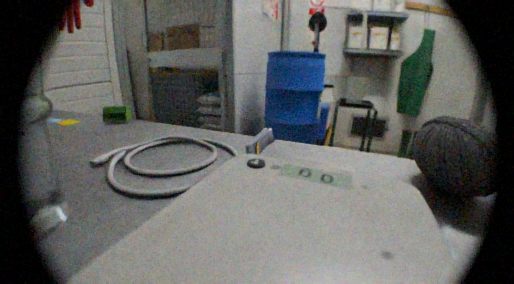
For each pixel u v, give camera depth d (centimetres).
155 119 217.7
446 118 17.5
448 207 16.4
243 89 186.4
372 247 10.5
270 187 16.0
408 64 218.4
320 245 10.7
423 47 201.4
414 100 218.4
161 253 9.9
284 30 252.6
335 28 236.1
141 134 33.6
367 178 17.6
